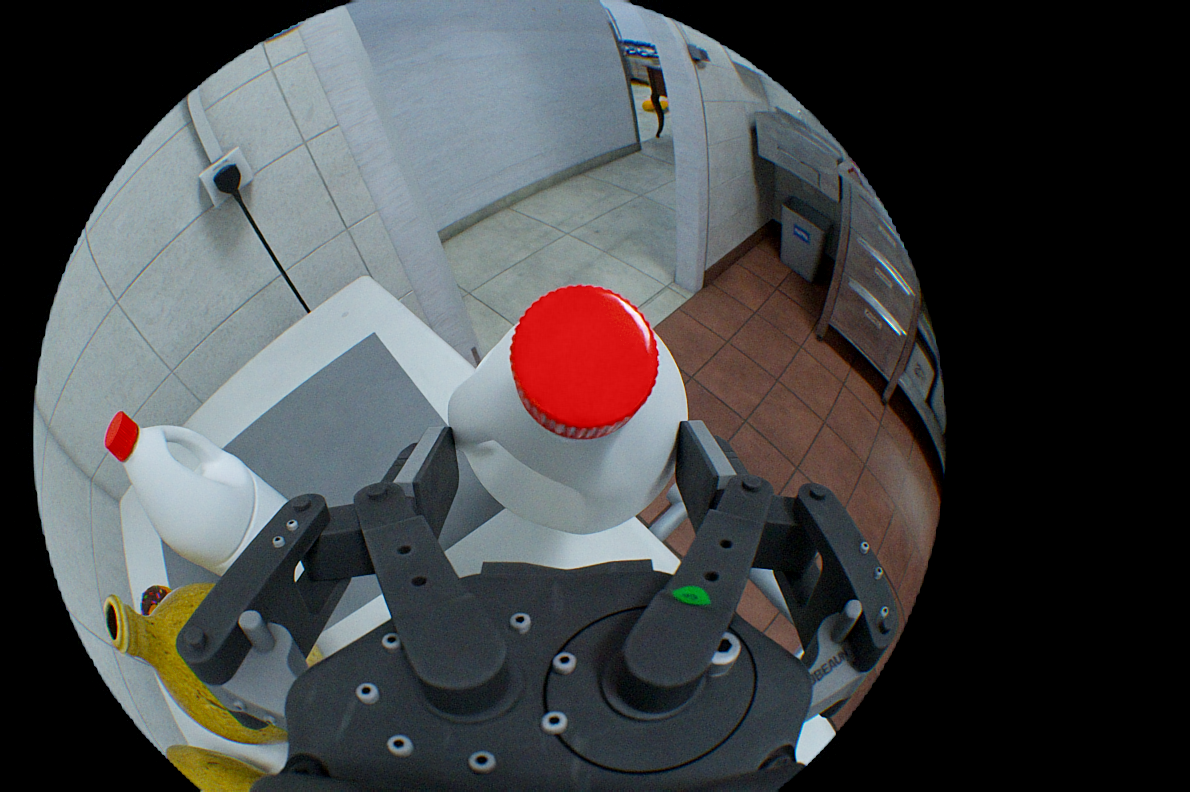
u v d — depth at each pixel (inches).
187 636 2.20
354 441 18.03
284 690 2.29
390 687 2.13
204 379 26.26
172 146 13.13
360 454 17.60
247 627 2.48
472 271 77.72
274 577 3.05
